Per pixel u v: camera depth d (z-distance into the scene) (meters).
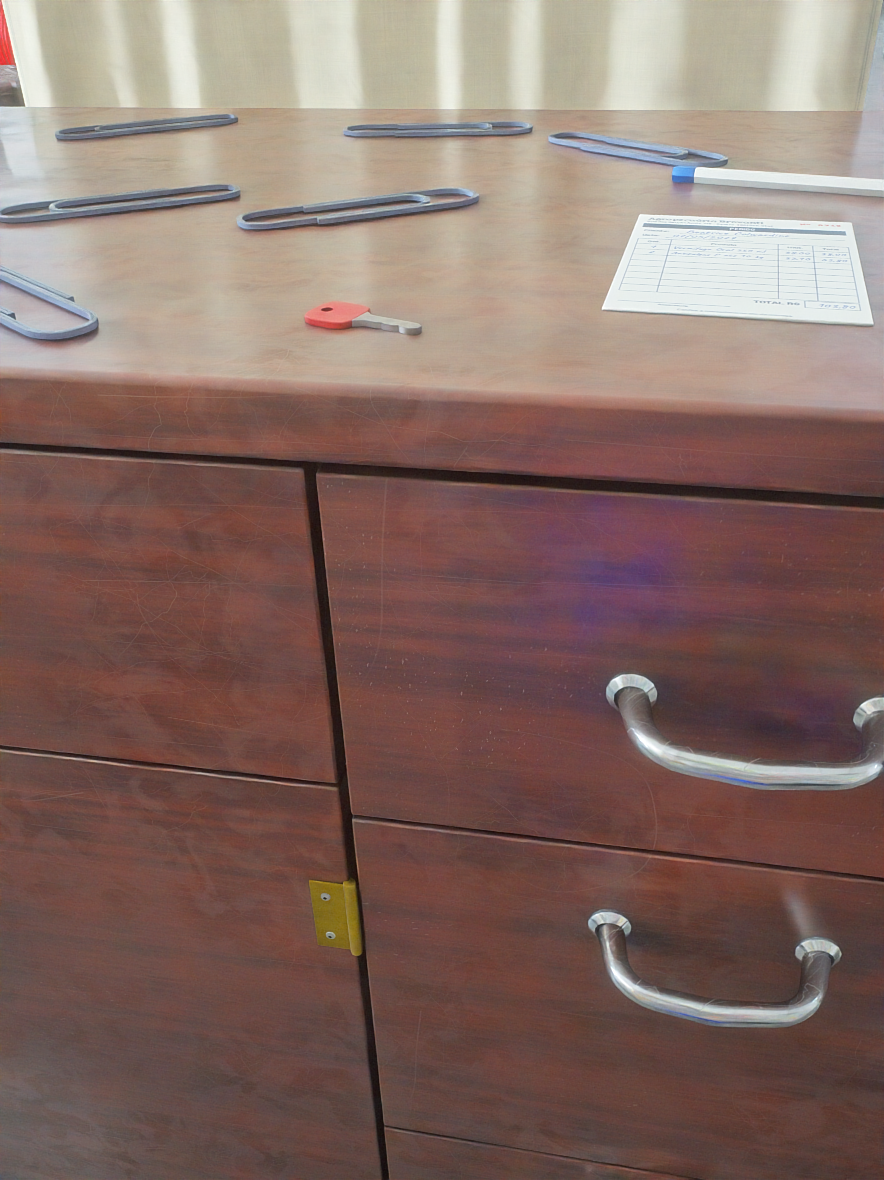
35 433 0.407
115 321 0.436
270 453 0.393
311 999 0.588
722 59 0.975
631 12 0.965
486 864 0.501
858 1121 0.558
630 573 0.397
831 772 0.380
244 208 0.585
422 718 0.457
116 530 0.430
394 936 0.543
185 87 1.070
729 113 0.781
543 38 0.986
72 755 0.515
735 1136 0.586
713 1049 0.547
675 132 0.728
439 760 0.469
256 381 0.380
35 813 0.541
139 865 0.550
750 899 0.481
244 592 0.436
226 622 0.447
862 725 0.407
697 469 0.365
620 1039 0.557
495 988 0.552
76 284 0.478
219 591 0.438
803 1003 0.464
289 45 1.046
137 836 0.537
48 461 0.417
